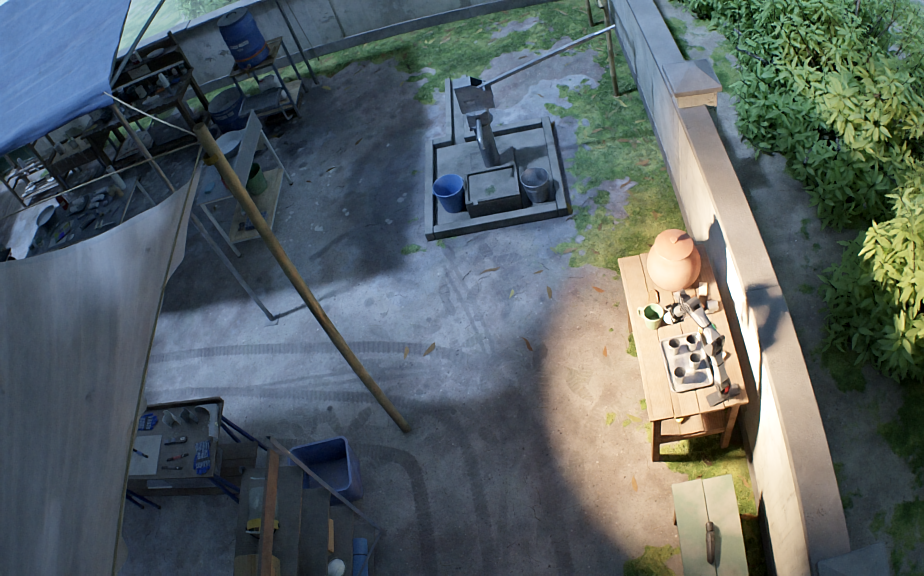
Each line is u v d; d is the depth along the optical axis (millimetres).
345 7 7485
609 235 5255
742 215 3739
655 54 4774
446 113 6540
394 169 6346
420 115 6743
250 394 5230
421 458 4551
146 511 4800
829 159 4542
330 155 6737
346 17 7603
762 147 5361
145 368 1962
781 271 4664
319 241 6034
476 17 7658
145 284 2638
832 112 4489
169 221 2674
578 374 4625
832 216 4653
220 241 6421
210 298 5990
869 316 3855
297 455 4541
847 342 4069
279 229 6278
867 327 3876
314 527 3439
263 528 2757
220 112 7163
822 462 2779
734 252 3608
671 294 3916
